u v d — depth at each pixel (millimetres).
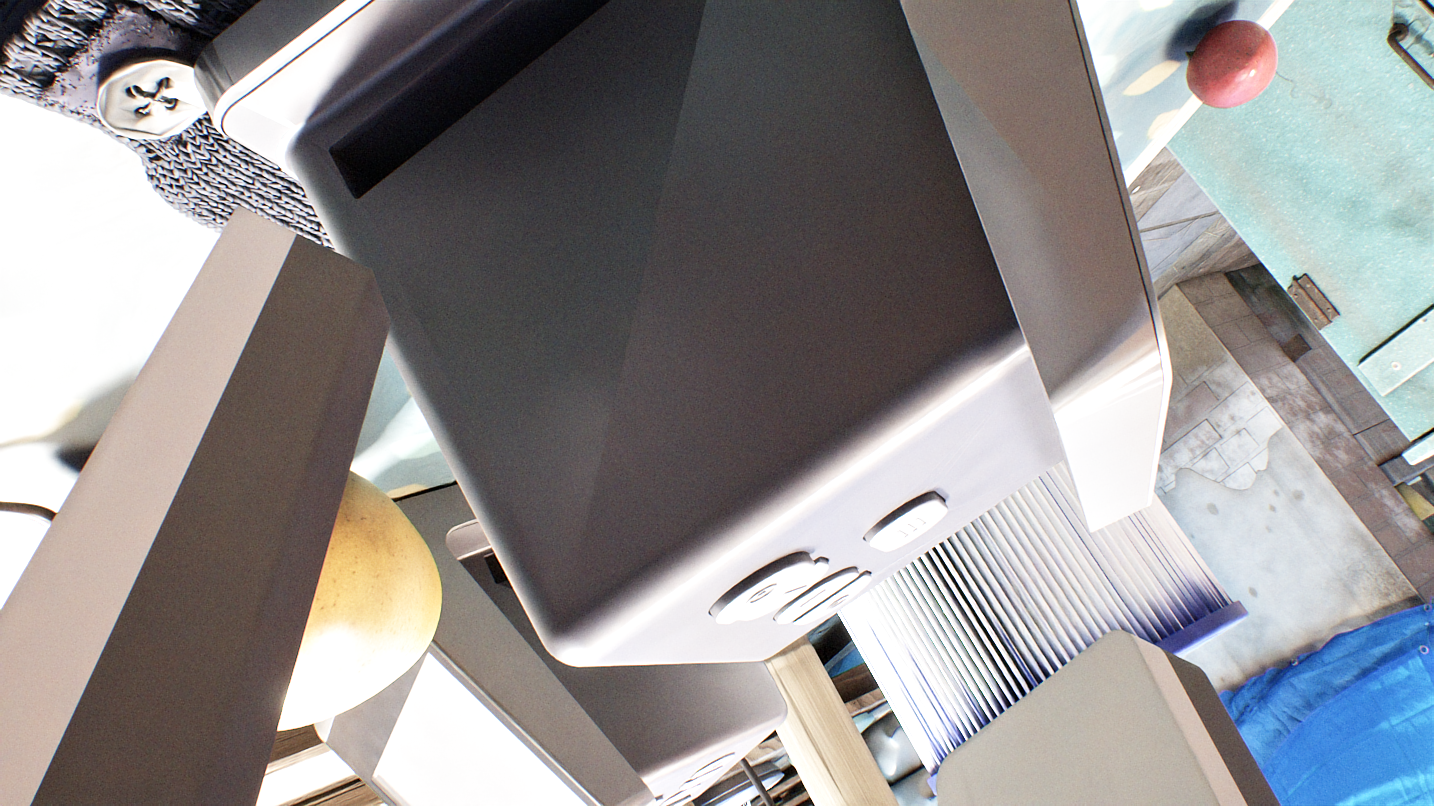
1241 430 3525
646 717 351
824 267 141
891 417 136
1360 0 1471
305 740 442
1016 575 327
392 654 264
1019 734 85
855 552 176
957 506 189
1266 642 3611
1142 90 347
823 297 141
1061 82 122
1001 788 84
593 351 149
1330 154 1543
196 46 164
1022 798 82
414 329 158
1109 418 124
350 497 262
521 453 149
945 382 135
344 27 158
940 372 135
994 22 126
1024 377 141
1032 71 123
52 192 187
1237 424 3534
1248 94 321
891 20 145
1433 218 1457
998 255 121
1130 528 333
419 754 371
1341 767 3273
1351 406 3616
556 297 152
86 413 237
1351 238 1545
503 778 342
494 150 160
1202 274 3668
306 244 59
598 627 142
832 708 883
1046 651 317
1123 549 327
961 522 204
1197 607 324
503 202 158
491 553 363
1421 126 1445
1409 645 3144
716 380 143
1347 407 3606
